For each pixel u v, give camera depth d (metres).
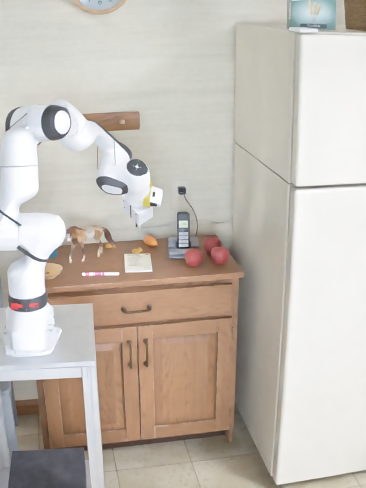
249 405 2.888
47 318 2.095
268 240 2.485
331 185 2.225
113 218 2.884
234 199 2.900
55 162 2.760
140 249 2.786
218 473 2.721
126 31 2.633
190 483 2.665
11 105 2.650
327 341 2.389
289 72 2.130
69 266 2.658
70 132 2.138
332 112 2.106
